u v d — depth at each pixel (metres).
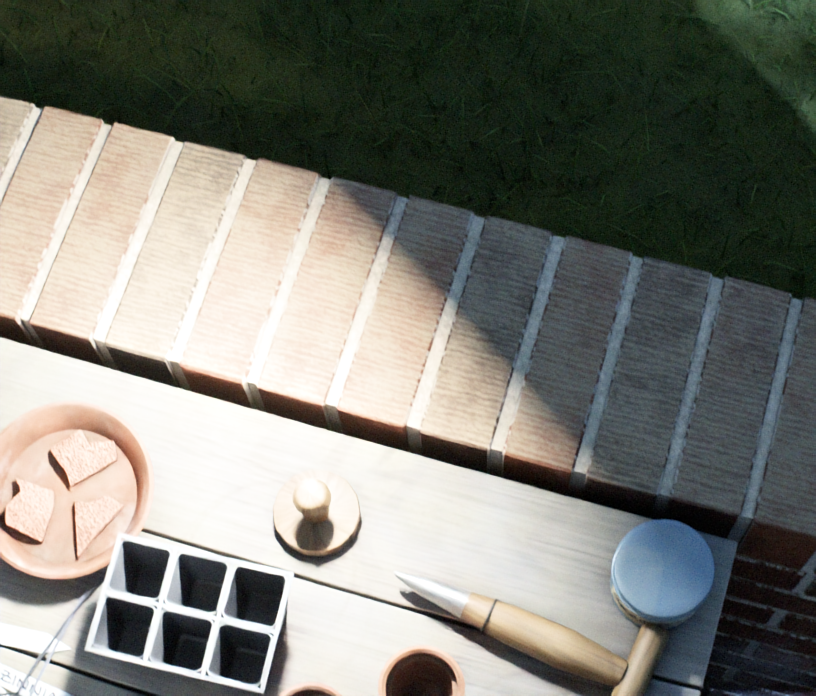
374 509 1.251
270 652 1.151
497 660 1.201
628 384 1.269
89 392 1.297
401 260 1.318
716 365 1.273
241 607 1.210
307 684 1.137
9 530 1.245
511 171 2.475
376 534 1.243
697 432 1.251
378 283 1.314
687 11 2.618
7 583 1.234
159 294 1.313
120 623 1.210
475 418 1.262
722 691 1.827
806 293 2.375
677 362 1.275
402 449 1.316
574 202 2.456
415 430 1.270
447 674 1.152
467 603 1.191
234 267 1.320
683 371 1.272
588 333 1.288
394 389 1.274
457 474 1.261
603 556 1.231
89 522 1.238
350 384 1.276
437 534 1.242
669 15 2.600
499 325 1.293
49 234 1.337
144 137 1.372
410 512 1.249
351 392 1.274
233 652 1.205
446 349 1.286
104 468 1.264
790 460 1.239
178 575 1.191
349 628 1.214
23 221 1.343
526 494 1.252
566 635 1.177
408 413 1.266
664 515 1.276
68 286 1.317
